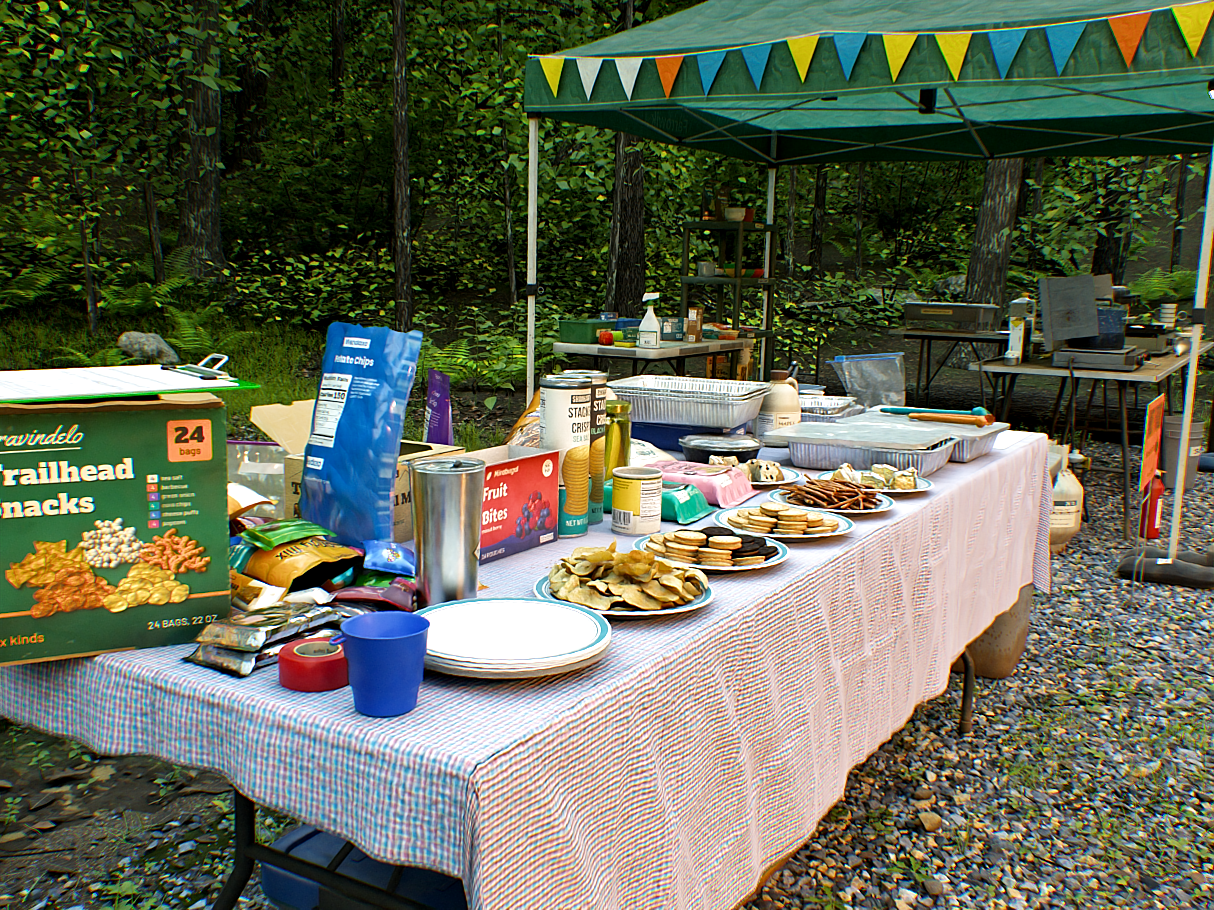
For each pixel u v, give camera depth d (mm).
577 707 1103
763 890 2217
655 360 5821
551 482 1710
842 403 2870
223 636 1189
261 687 1125
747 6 5728
